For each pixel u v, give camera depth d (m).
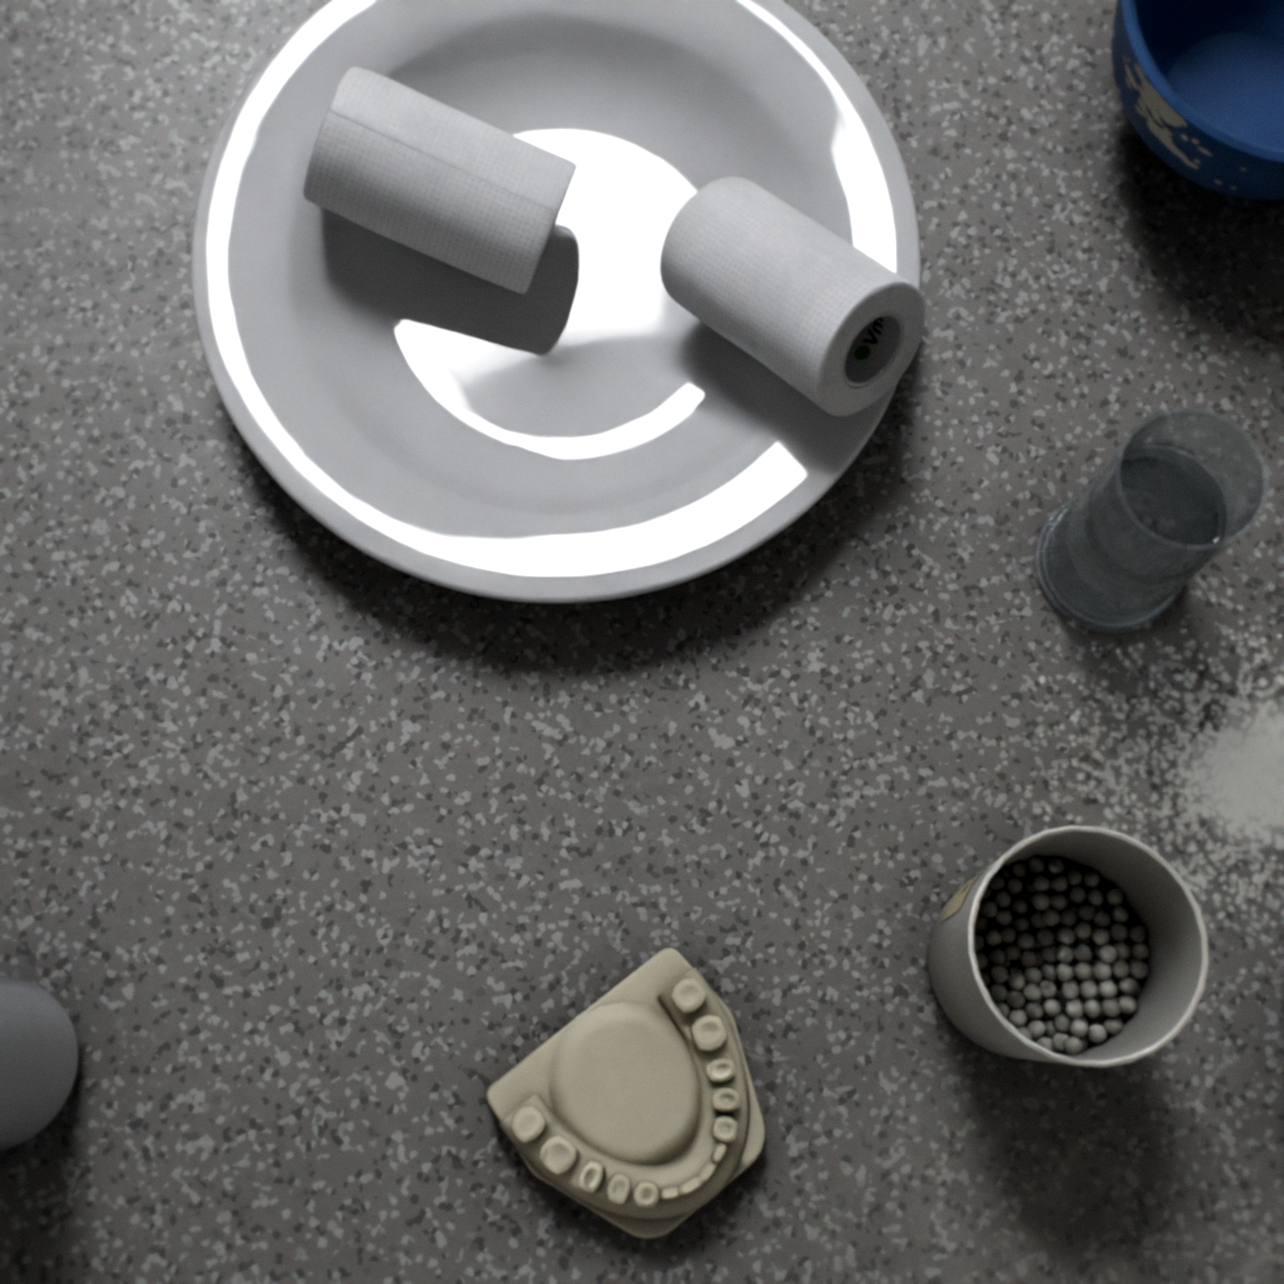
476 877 0.558
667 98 0.608
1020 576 0.584
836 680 0.575
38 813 0.560
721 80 0.599
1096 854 0.506
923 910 0.558
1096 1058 0.481
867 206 0.581
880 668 0.576
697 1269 0.531
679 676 0.574
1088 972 0.512
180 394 0.594
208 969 0.549
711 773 0.567
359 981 0.549
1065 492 0.591
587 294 0.597
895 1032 0.549
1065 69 0.628
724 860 0.560
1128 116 0.590
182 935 0.552
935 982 0.542
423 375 0.589
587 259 0.600
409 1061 0.544
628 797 0.564
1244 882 0.561
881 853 0.562
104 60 0.622
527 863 0.559
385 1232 0.532
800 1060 0.546
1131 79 0.567
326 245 0.590
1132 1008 0.510
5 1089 0.477
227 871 0.557
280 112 0.585
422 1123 0.540
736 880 0.559
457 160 0.552
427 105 0.557
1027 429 0.596
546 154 0.565
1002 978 0.515
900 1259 0.533
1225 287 0.609
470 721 0.569
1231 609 0.583
